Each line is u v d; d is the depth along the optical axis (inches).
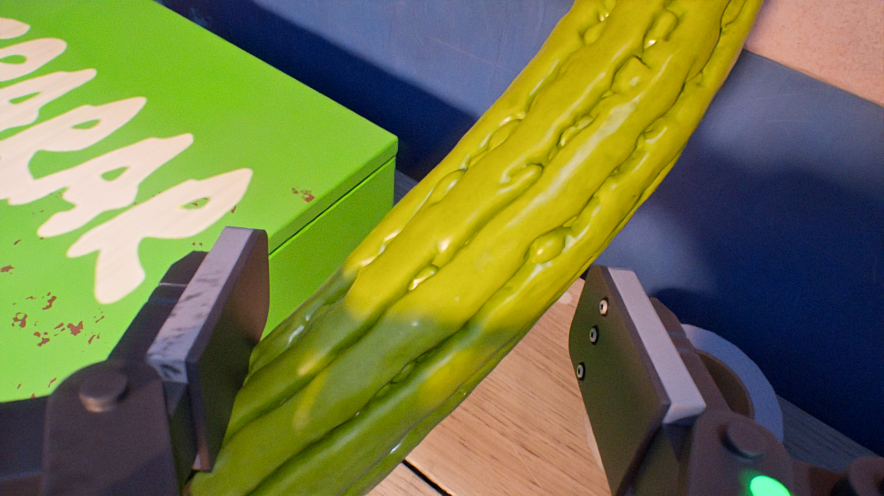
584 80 3.76
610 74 3.75
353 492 3.75
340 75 17.85
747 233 12.58
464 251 3.59
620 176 3.80
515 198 3.69
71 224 8.66
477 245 3.58
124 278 8.11
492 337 3.68
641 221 14.18
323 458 3.47
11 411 2.58
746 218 12.39
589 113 3.81
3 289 7.84
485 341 3.66
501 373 12.96
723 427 2.84
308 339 3.65
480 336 3.63
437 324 3.53
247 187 9.49
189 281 3.59
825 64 8.10
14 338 7.38
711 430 2.81
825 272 11.96
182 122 10.40
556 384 12.90
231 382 3.52
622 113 3.67
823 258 11.82
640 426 3.19
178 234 8.71
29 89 10.64
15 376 7.05
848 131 10.09
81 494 2.10
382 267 3.70
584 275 16.62
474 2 13.24
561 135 3.76
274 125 10.56
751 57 10.34
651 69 3.74
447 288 3.53
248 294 3.73
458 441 11.86
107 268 8.20
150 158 9.71
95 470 2.19
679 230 13.65
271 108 10.87
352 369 3.46
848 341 12.55
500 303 3.64
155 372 2.66
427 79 15.64
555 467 11.68
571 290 14.65
